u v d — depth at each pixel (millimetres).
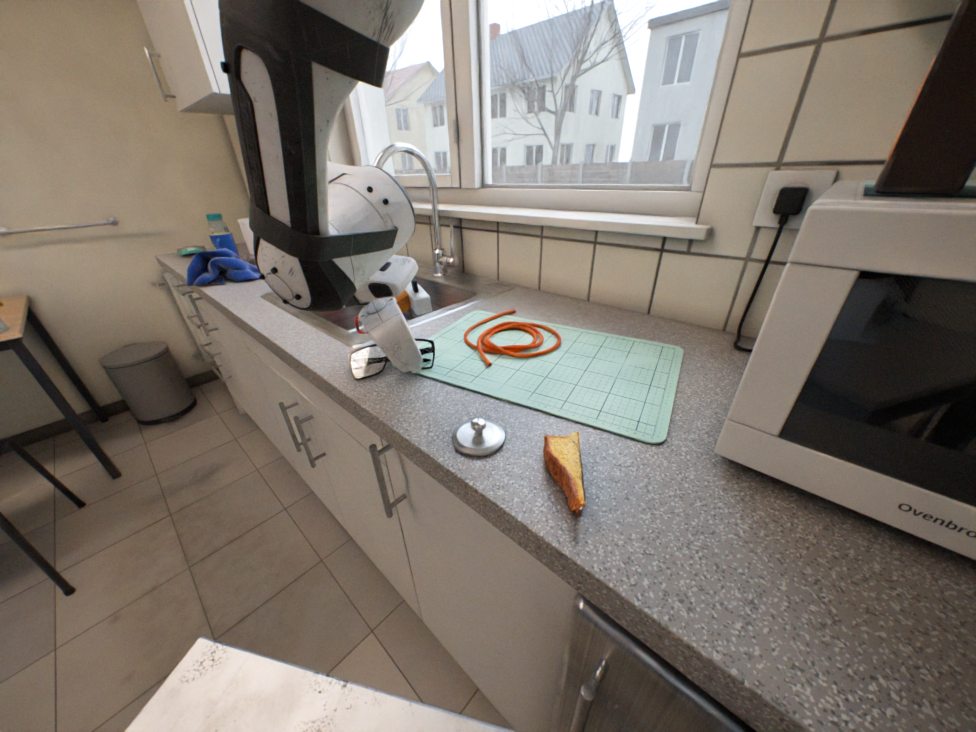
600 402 507
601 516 348
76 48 1600
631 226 723
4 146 1546
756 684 234
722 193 630
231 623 1102
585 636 345
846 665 241
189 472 1670
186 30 1123
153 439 1888
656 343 664
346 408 575
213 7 1104
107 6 1625
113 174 1798
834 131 516
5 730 903
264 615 1119
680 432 451
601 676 327
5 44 1472
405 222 396
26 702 950
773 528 331
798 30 503
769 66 534
